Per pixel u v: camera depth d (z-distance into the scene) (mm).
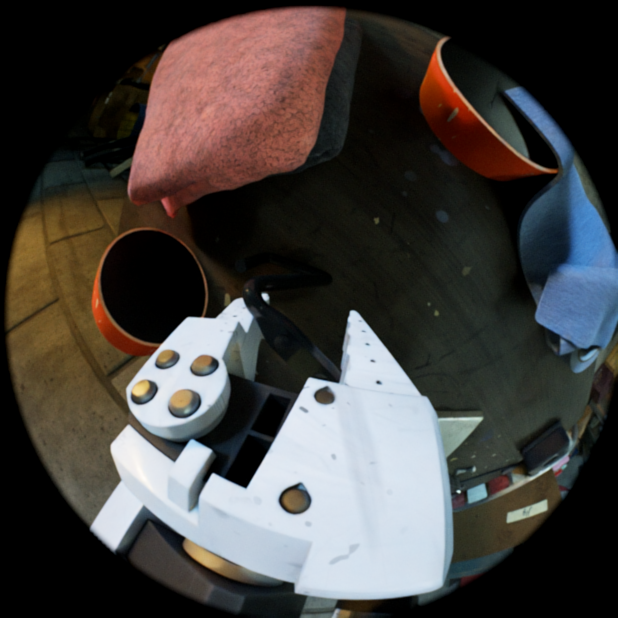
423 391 163
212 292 172
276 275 87
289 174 113
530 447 152
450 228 102
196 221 143
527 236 78
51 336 112
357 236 122
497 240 93
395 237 116
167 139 57
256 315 71
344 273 136
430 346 142
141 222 158
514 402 141
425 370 153
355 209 115
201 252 156
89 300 202
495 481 226
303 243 133
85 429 105
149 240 113
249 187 122
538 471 118
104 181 338
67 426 82
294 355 75
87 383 143
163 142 58
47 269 125
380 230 117
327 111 64
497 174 65
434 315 131
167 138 57
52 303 130
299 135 54
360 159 98
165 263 126
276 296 157
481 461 203
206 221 141
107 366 185
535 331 105
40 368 76
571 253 54
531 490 161
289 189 118
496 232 91
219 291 169
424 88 50
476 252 103
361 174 103
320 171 108
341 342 160
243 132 51
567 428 123
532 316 102
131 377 210
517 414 146
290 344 73
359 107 79
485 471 219
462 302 120
